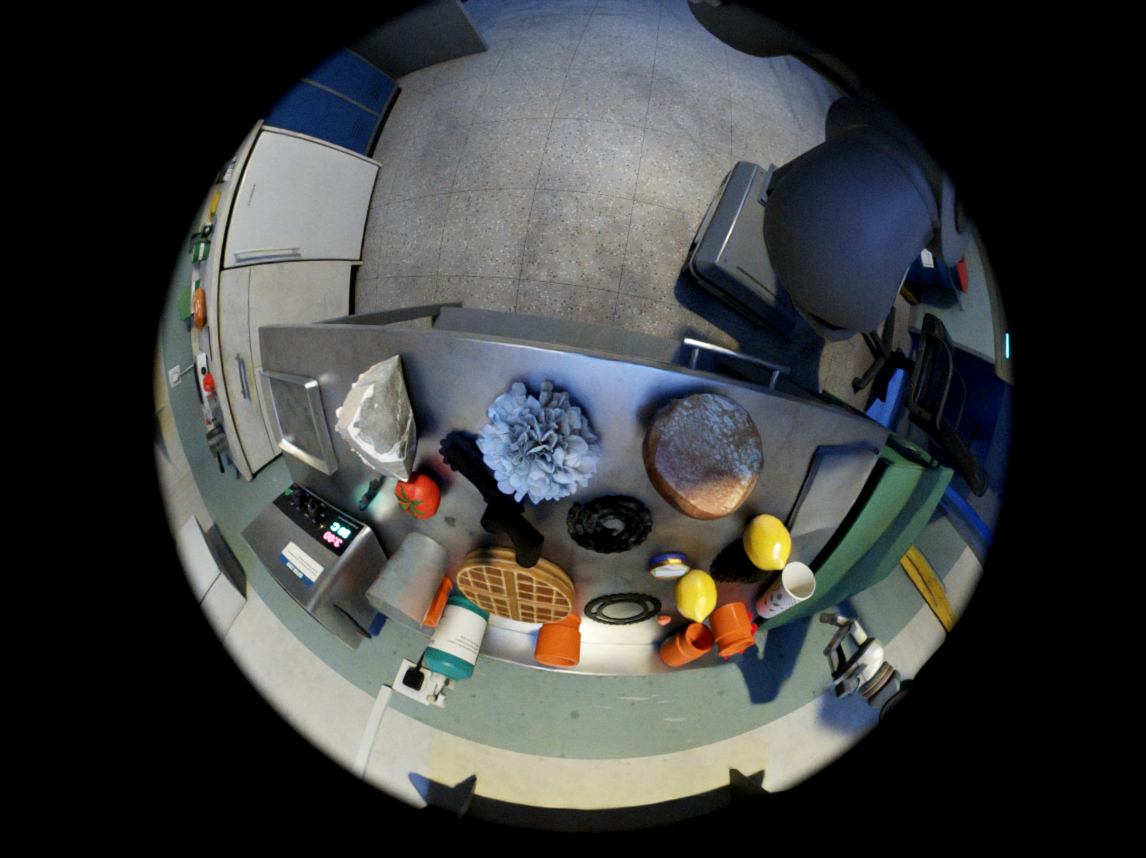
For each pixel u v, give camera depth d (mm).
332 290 812
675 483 180
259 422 506
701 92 576
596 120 714
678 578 310
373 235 916
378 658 267
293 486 308
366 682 199
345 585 235
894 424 1098
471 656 294
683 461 185
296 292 599
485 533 314
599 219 903
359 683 186
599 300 1025
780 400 228
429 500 256
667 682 352
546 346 233
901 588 354
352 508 338
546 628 349
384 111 543
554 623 359
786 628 432
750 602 373
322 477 322
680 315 1023
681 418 194
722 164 747
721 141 695
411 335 225
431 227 919
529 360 230
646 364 230
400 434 216
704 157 746
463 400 247
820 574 325
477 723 220
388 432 200
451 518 310
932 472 234
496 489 273
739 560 293
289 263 505
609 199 868
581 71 576
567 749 198
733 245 678
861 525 277
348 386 250
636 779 123
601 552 301
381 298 1042
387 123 631
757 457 181
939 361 436
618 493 275
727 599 362
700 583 276
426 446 270
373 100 414
